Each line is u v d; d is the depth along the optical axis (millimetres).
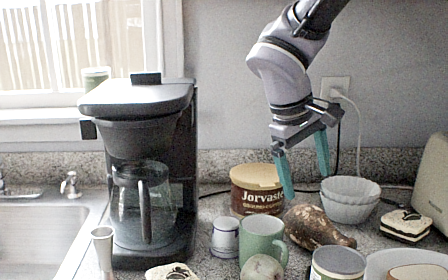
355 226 935
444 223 851
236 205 976
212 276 794
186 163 884
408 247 847
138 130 696
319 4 525
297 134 694
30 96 1233
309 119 692
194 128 854
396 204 1010
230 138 1150
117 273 818
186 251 820
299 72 616
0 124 1155
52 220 1135
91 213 1055
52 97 1228
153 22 1109
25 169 1234
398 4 964
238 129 1136
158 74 824
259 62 628
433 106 1056
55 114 1155
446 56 1002
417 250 806
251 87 1084
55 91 1226
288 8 588
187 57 1068
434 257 788
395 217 878
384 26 988
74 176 1120
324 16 542
